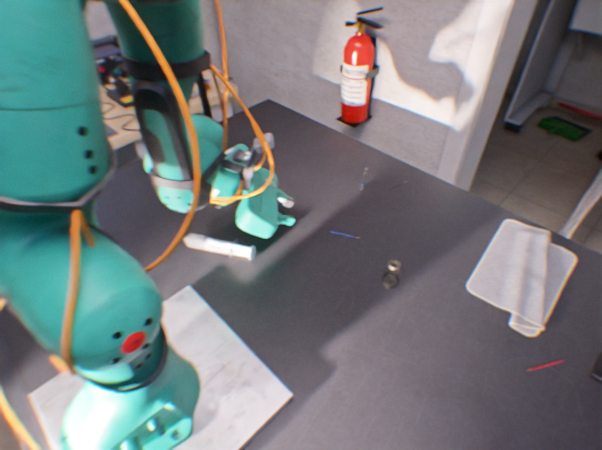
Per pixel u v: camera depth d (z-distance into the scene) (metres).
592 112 2.500
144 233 0.947
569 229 1.583
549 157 2.249
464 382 0.650
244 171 0.763
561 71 2.504
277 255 0.875
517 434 0.590
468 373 0.661
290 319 0.754
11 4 0.241
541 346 0.690
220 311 0.774
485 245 0.868
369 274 0.824
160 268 0.863
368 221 0.941
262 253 0.882
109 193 1.069
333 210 0.975
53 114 0.280
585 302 0.750
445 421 0.608
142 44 0.444
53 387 0.659
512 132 2.458
